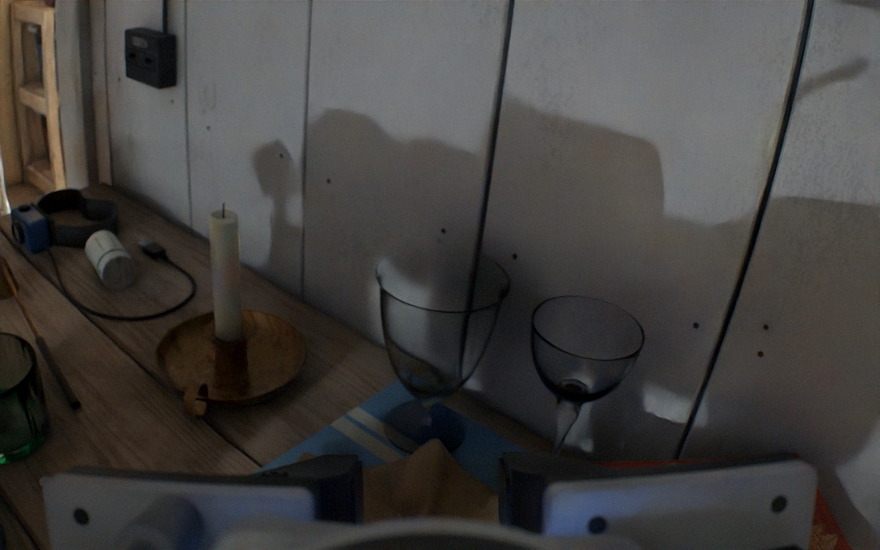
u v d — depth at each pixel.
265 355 0.560
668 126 0.385
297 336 0.567
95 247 0.627
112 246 0.623
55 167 2.523
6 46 2.518
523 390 0.518
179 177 0.727
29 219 0.650
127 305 0.603
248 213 0.665
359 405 0.521
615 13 0.382
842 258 0.343
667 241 0.409
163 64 0.652
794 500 0.096
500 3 0.426
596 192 0.429
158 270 0.661
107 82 0.773
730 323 0.399
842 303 0.350
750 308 0.388
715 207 0.383
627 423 0.468
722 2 0.341
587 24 0.395
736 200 0.373
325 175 0.578
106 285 0.612
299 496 0.096
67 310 0.584
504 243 0.486
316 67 0.545
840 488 0.378
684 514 0.096
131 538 0.083
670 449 0.452
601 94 0.405
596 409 0.481
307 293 0.644
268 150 0.616
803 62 0.325
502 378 0.527
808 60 0.323
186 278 0.653
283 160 0.607
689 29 0.358
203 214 0.717
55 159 2.510
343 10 0.508
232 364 0.529
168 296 0.623
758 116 0.350
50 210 0.739
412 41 0.478
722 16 0.344
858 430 0.362
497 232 0.487
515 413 0.531
